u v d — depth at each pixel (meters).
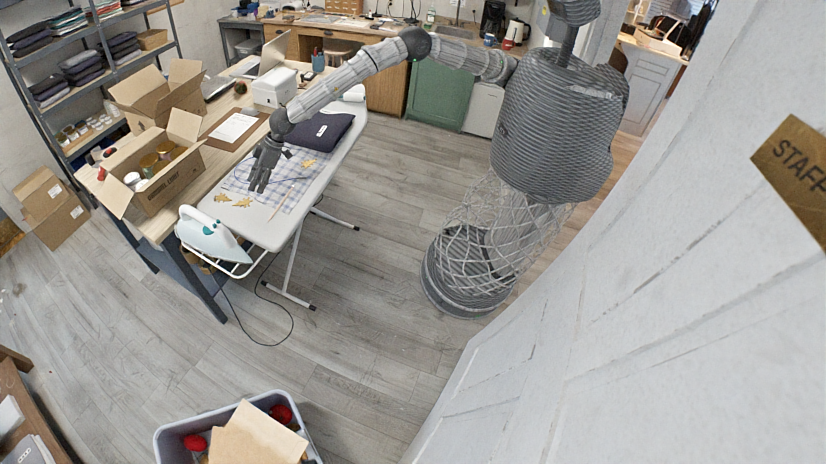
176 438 0.890
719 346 0.135
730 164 0.200
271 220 0.949
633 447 0.160
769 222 0.129
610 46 0.930
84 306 1.493
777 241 0.116
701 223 0.225
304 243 1.898
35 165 1.949
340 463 0.904
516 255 1.199
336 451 0.949
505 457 0.355
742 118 0.193
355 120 1.378
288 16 2.921
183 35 3.053
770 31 0.159
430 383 1.153
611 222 0.495
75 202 1.947
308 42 3.197
